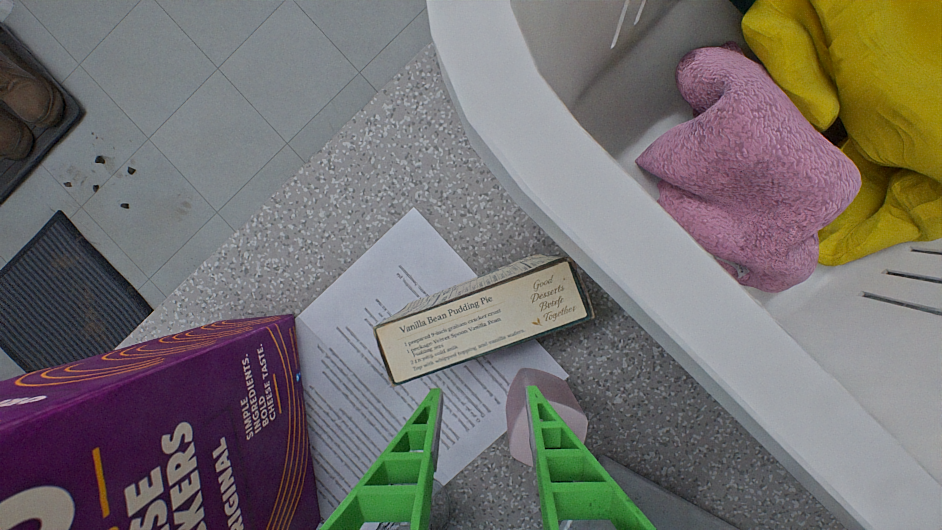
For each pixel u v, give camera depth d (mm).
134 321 1226
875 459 86
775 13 241
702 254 85
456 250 287
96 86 1200
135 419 153
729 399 93
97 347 1239
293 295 293
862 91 206
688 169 232
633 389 288
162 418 165
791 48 229
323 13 1164
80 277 1227
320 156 287
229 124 1192
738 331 86
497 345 199
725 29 270
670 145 241
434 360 200
